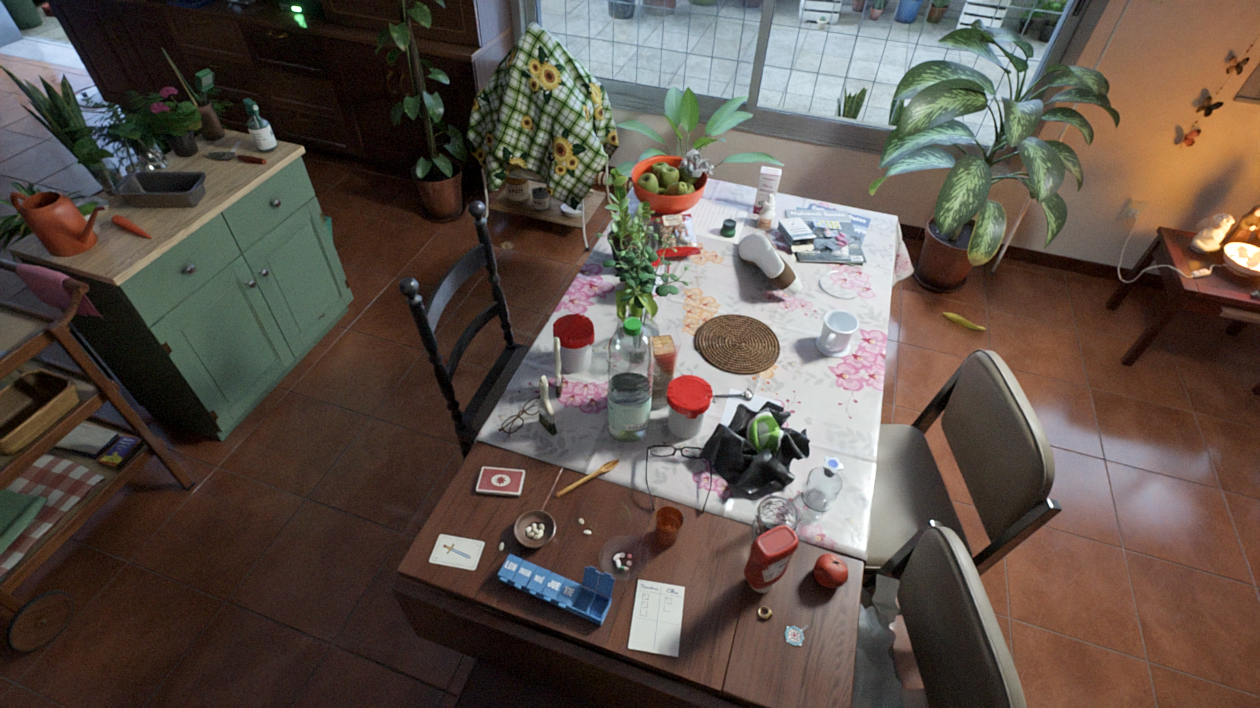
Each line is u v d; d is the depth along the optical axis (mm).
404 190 3560
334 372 2616
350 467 2302
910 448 1833
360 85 3303
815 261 1948
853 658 1157
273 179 2224
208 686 1794
